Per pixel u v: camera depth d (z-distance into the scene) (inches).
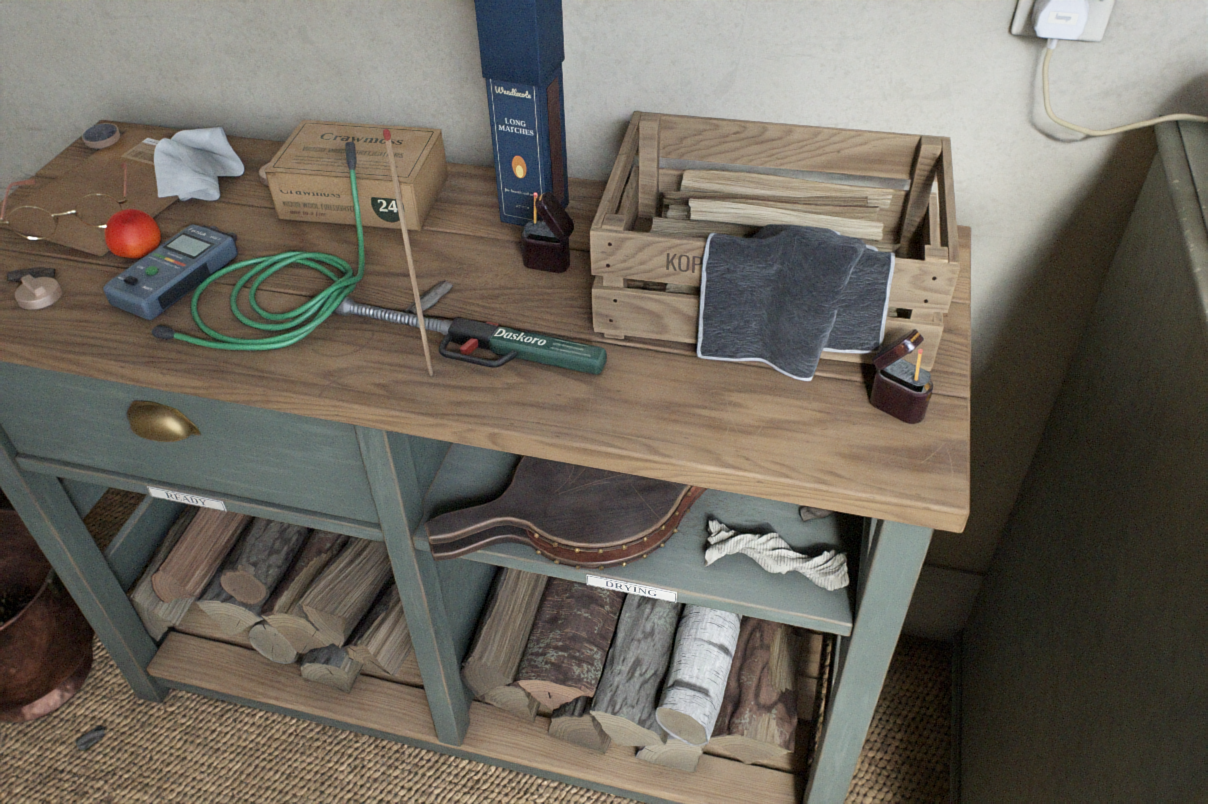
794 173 47.11
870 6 41.12
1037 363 50.91
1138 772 31.00
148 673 62.75
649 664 56.35
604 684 55.84
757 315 37.63
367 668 62.03
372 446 41.00
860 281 35.92
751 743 53.97
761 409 37.69
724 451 36.21
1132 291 39.86
